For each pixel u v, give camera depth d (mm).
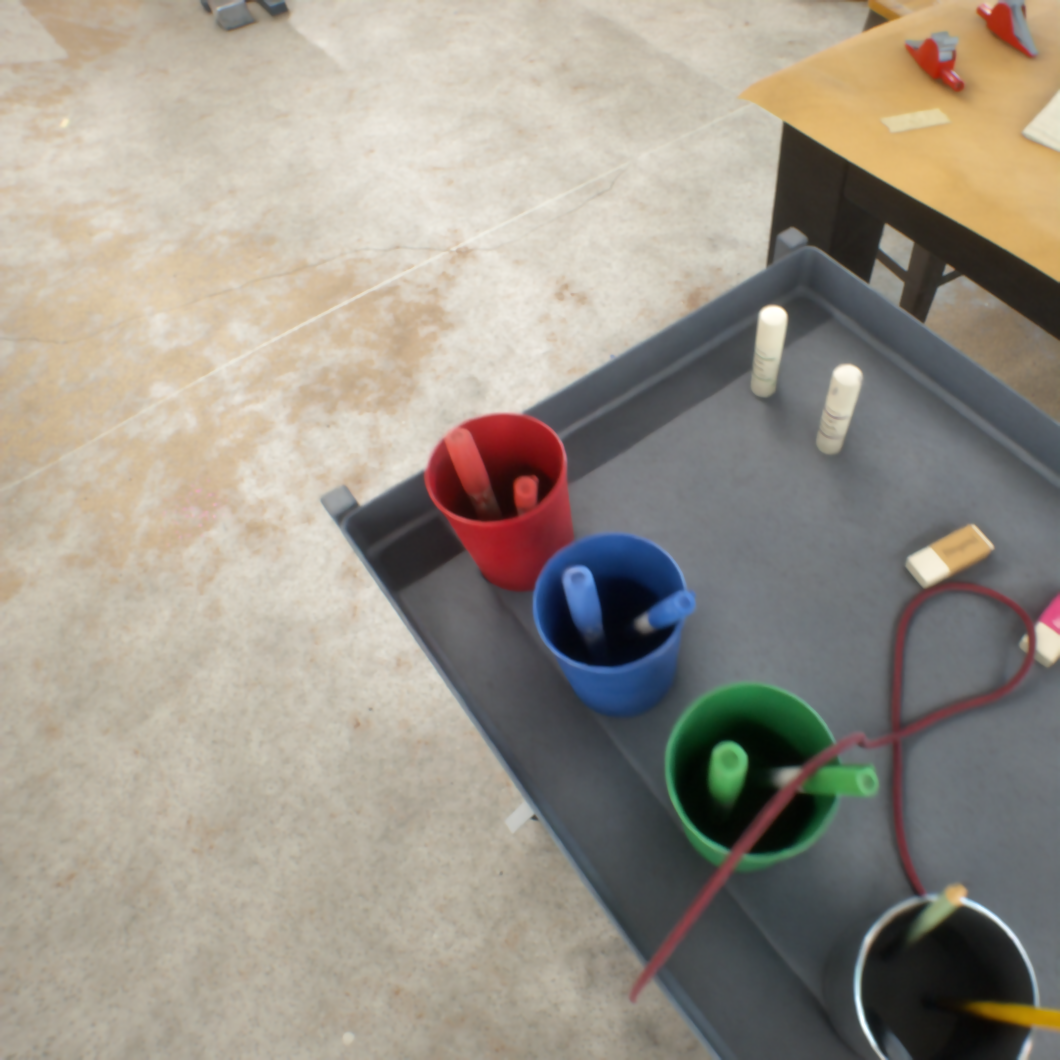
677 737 384
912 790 466
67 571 1479
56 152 2231
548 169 2113
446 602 536
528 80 2358
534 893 1176
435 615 531
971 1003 353
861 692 498
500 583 530
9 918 1164
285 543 1505
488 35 2521
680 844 453
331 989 1104
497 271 1901
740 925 430
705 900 353
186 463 1611
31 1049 1086
